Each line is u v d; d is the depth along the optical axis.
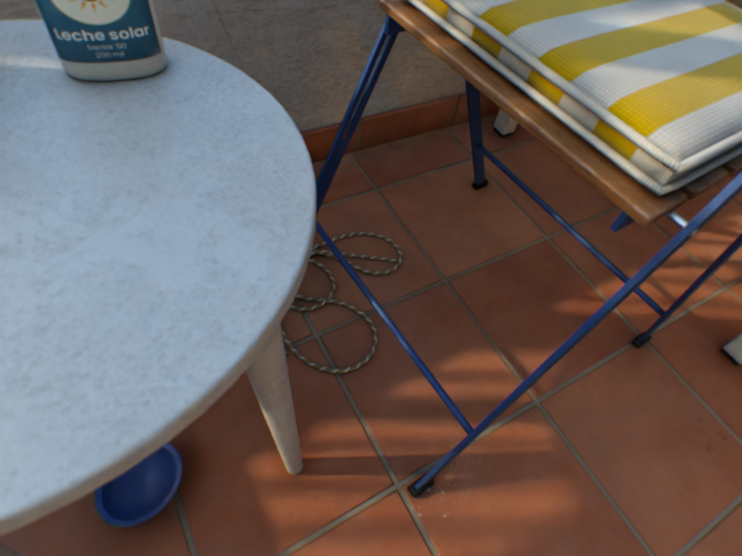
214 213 0.296
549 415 0.729
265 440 0.653
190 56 0.395
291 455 0.563
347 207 0.937
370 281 0.837
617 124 0.359
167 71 0.378
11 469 0.199
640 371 0.796
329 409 0.690
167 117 0.345
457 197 0.994
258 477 0.624
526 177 1.063
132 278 0.261
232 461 0.631
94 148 0.317
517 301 0.851
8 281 0.250
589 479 0.677
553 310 0.850
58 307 0.245
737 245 0.473
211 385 0.231
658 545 0.636
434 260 0.883
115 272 0.262
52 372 0.225
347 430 0.675
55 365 0.227
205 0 0.670
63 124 0.327
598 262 0.934
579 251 0.946
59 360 0.229
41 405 0.215
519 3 0.446
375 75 0.601
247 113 0.359
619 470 0.690
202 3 0.671
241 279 0.270
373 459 0.656
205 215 0.294
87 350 0.233
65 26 0.323
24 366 0.225
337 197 0.949
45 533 0.558
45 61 0.366
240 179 0.317
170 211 0.293
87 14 0.320
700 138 0.356
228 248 0.282
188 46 0.403
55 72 0.359
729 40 0.462
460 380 0.744
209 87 0.373
